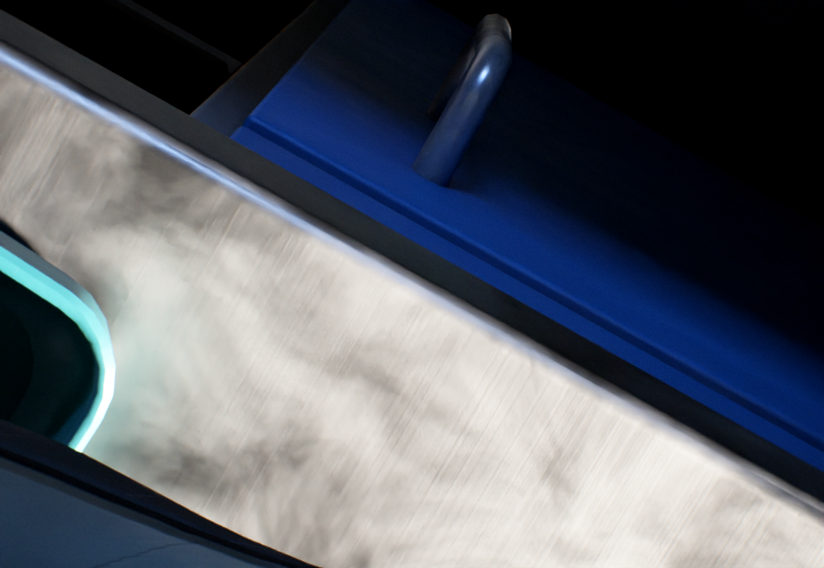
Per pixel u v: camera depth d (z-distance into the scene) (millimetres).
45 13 738
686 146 1242
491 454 348
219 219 342
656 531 350
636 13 1229
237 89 704
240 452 349
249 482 350
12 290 340
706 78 1235
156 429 349
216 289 345
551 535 351
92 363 336
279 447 349
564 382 346
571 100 1063
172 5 1096
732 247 858
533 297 540
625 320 579
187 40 754
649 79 1236
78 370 340
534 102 963
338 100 665
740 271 803
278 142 567
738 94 1236
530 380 346
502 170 715
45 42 358
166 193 342
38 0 737
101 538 66
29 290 339
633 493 349
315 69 700
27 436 75
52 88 340
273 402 348
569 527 350
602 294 597
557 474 349
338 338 345
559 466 348
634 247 714
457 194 622
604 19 1230
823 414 609
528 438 348
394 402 347
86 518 67
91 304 329
